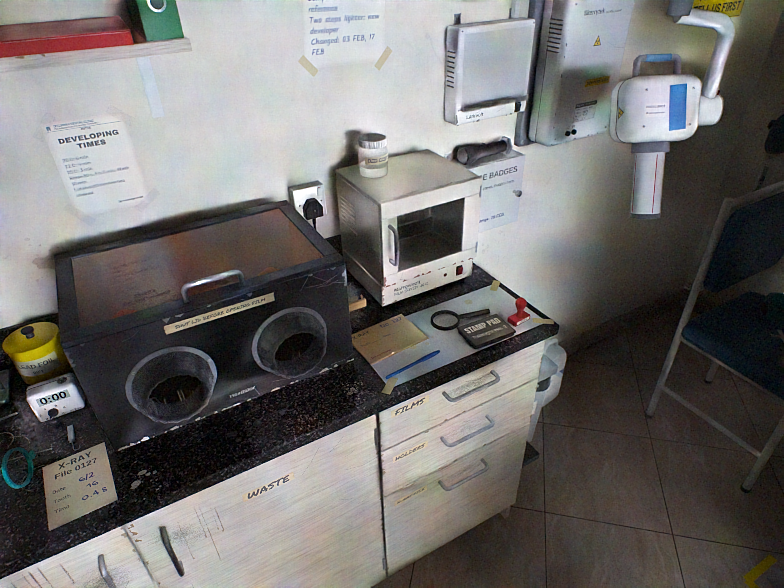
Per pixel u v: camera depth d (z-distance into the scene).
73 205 1.112
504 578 1.611
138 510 0.891
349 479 1.190
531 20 1.385
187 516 0.991
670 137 1.241
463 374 1.167
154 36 0.864
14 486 0.897
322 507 1.191
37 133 1.021
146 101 1.087
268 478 1.052
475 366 1.175
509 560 1.657
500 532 1.734
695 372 2.330
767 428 2.063
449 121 1.445
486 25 1.327
